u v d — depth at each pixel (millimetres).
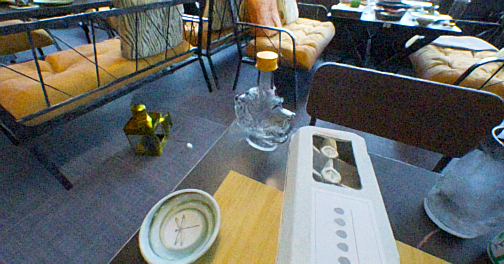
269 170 341
